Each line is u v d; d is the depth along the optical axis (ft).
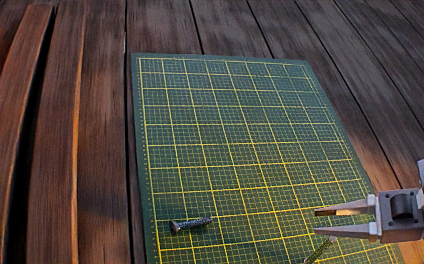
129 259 1.694
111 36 2.823
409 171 2.483
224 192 2.056
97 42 2.741
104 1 3.159
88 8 3.039
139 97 2.419
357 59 3.357
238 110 2.523
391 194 1.561
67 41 2.425
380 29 3.966
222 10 3.422
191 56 2.824
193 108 2.450
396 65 3.478
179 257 1.745
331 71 3.108
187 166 2.126
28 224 1.521
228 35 3.144
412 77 3.403
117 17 3.019
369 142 2.597
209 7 3.413
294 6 3.812
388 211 1.506
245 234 1.902
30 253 1.433
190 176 2.083
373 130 2.703
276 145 2.376
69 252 1.485
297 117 2.599
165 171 2.072
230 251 1.820
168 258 1.730
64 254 1.473
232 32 3.190
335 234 1.592
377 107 2.912
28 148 1.982
